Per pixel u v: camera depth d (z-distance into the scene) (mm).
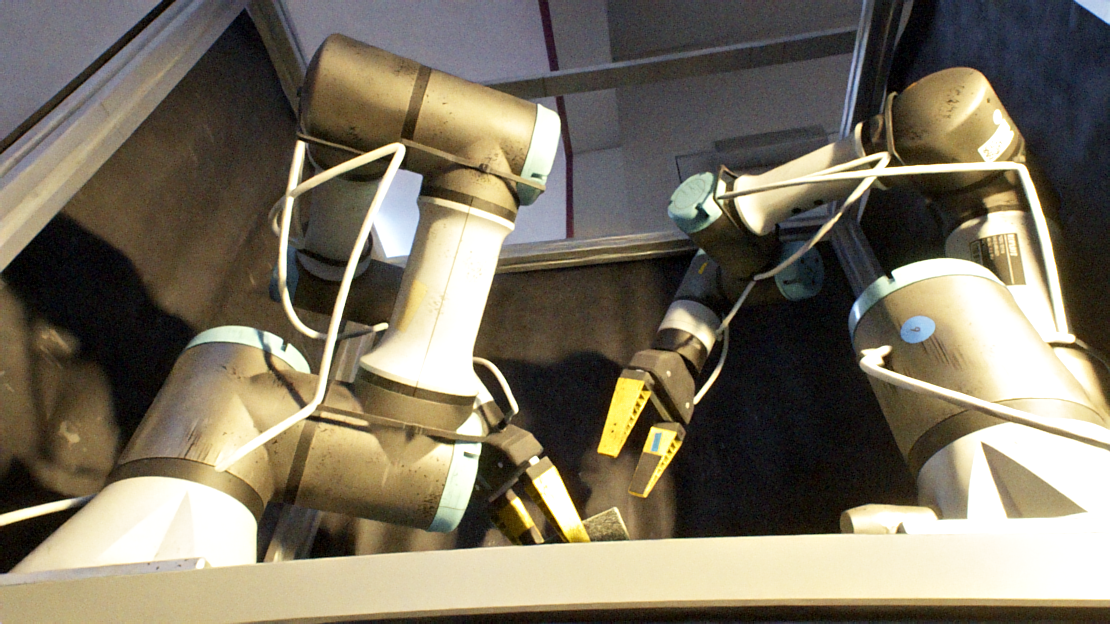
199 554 375
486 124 480
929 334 402
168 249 810
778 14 1974
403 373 472
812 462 958
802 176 635
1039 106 757
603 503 958
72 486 648
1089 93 670
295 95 1098
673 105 1793
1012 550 239
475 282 493
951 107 540
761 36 1979
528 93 1125
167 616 268
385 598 258
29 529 610
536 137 487
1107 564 233
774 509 925
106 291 701
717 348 1136
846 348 1100
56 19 1853
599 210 1518
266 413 456
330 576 268
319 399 457
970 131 540
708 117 1718
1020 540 241
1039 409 352
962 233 583
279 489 463
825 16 1976
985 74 852
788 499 924
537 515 965
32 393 610
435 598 255
